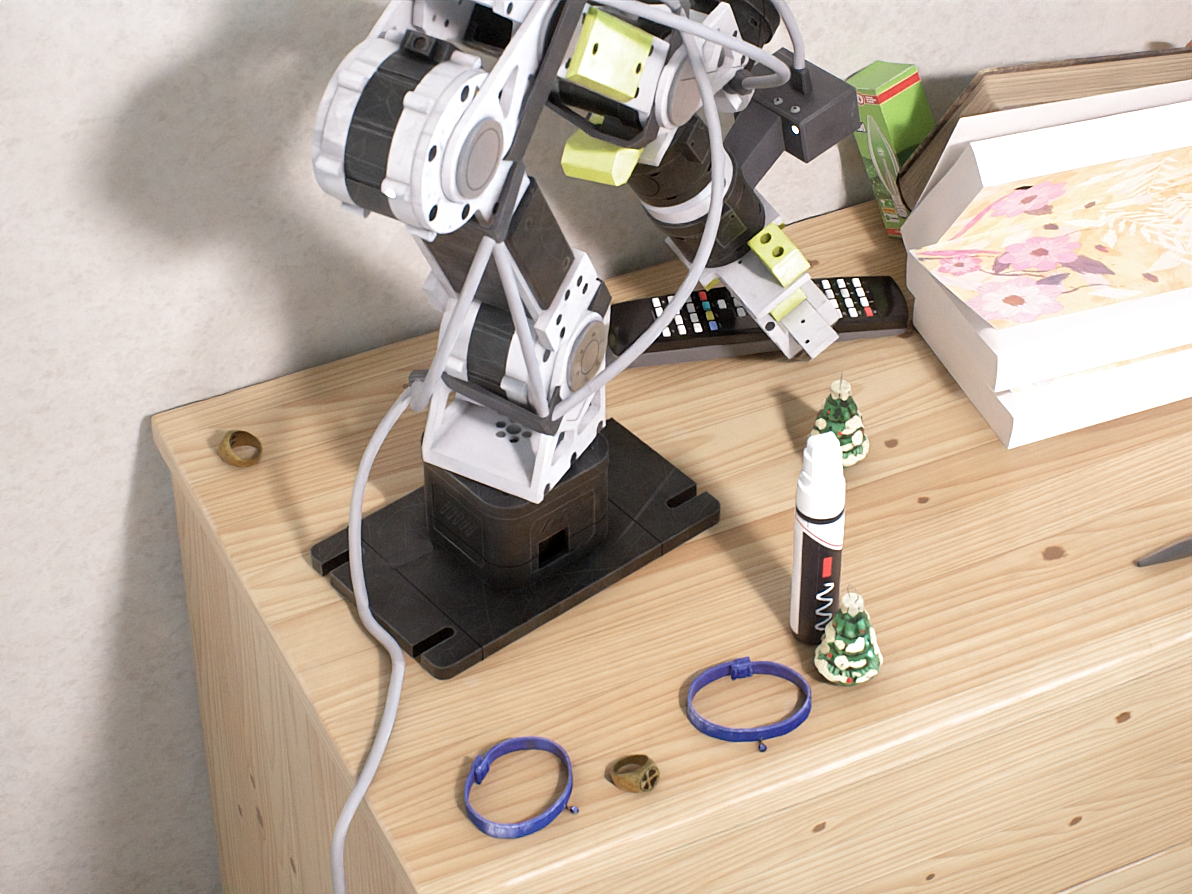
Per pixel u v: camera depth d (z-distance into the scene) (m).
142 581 2.082
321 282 2.002
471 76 1.587
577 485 1.837
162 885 2.260
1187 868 2.008
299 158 1.938
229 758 2.102
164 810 2.216
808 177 2.137
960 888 1.908
